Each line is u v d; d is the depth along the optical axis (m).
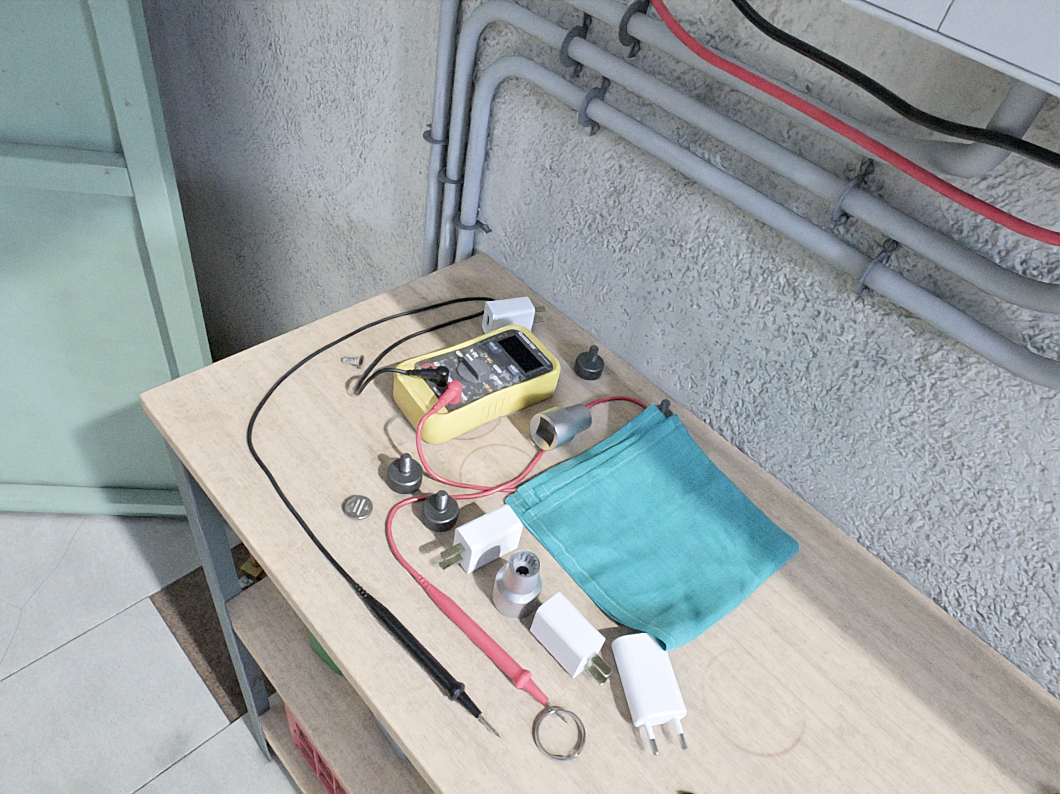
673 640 0.450
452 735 0.411
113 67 0.763
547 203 0.655
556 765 0.409
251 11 0.885
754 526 0.547
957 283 0.431
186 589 1.267
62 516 1.316
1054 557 0.457
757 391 0.574
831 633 0.498
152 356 1.104
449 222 0.746
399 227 0.849
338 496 0.510
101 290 1.009
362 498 0.507
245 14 0.899
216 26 0.967
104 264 0.979
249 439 0.527
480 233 0.743
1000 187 0.394
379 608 0.448
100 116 0.834
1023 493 0.455
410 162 0.779
